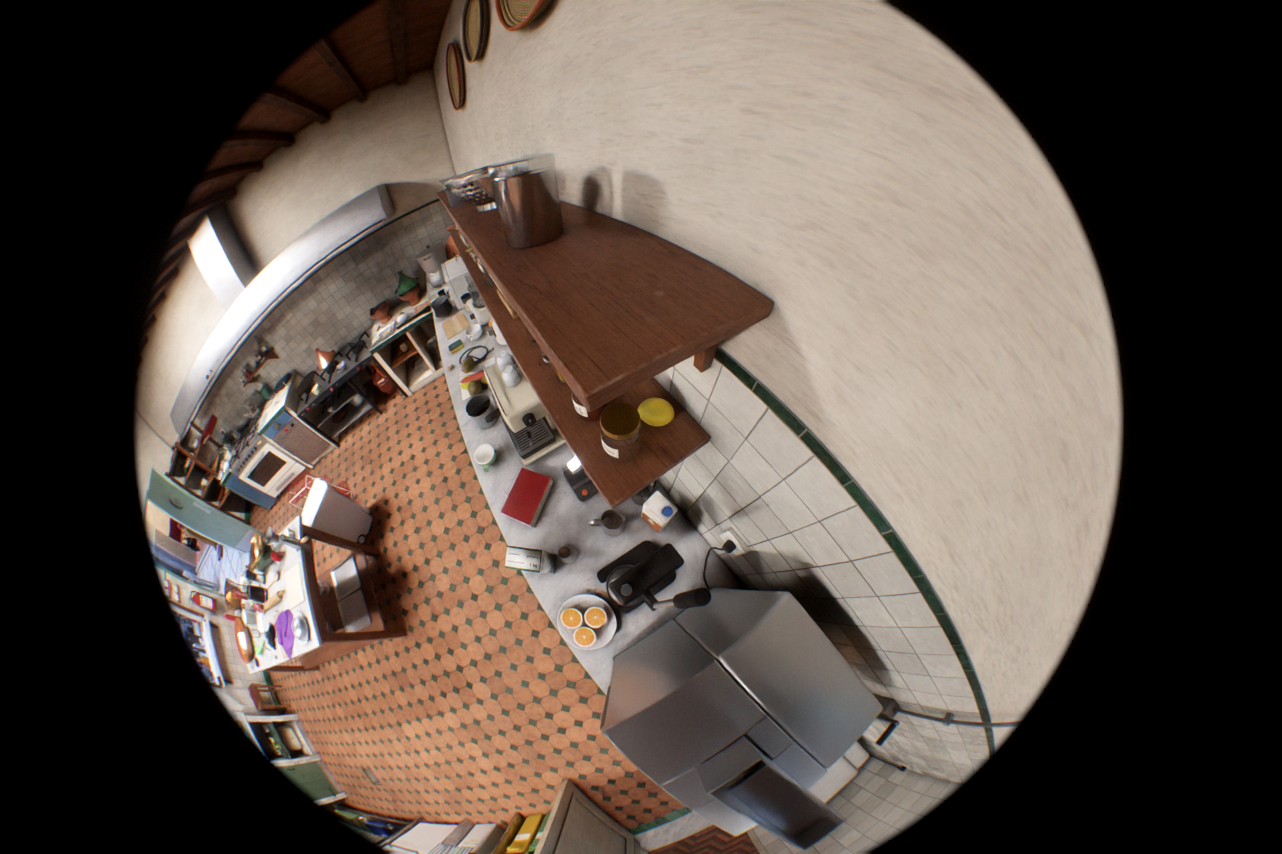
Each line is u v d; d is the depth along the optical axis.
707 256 0.323
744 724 0.249
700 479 0.709
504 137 0.544
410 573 1.508
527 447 1.043
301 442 1.629
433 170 1.410
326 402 1.874
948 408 0.144
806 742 0.199
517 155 0.558
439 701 0.990
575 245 0.347
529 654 1.304
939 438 0.161
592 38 0.141
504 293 0.304
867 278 0.169
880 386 0.209
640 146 0.272
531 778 0.726
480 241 0.396
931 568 0.189
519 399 0.842
